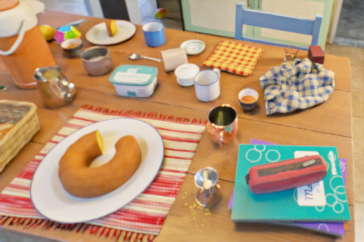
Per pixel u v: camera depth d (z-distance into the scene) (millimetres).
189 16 2341
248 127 928
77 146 747
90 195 697
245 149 815
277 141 894
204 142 869
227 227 687
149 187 744
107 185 703
